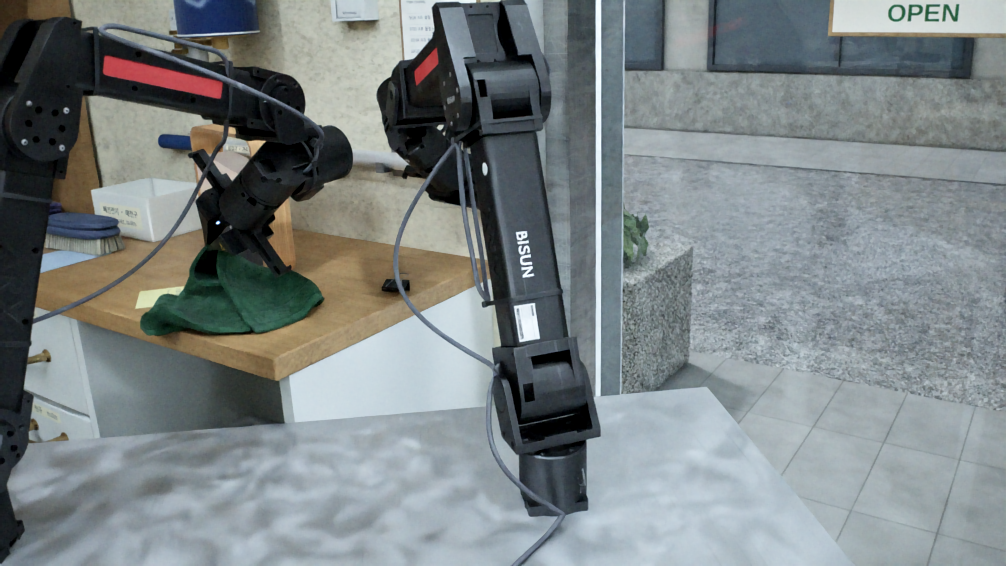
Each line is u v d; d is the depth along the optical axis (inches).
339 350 39.99
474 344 49.47
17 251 27.24
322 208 56.21
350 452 34.59
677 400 38.07
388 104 39.92
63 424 51.33
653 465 32.85
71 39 26.93
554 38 45.63
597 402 38.16
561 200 48.21
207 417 55.48
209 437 36.15
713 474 32.06
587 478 32.13
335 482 32.42
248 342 38.50
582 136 48.02
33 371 51.64
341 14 49.41
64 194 71.16
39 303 47.11
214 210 38.16
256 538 29.09
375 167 51.20
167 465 33.98
